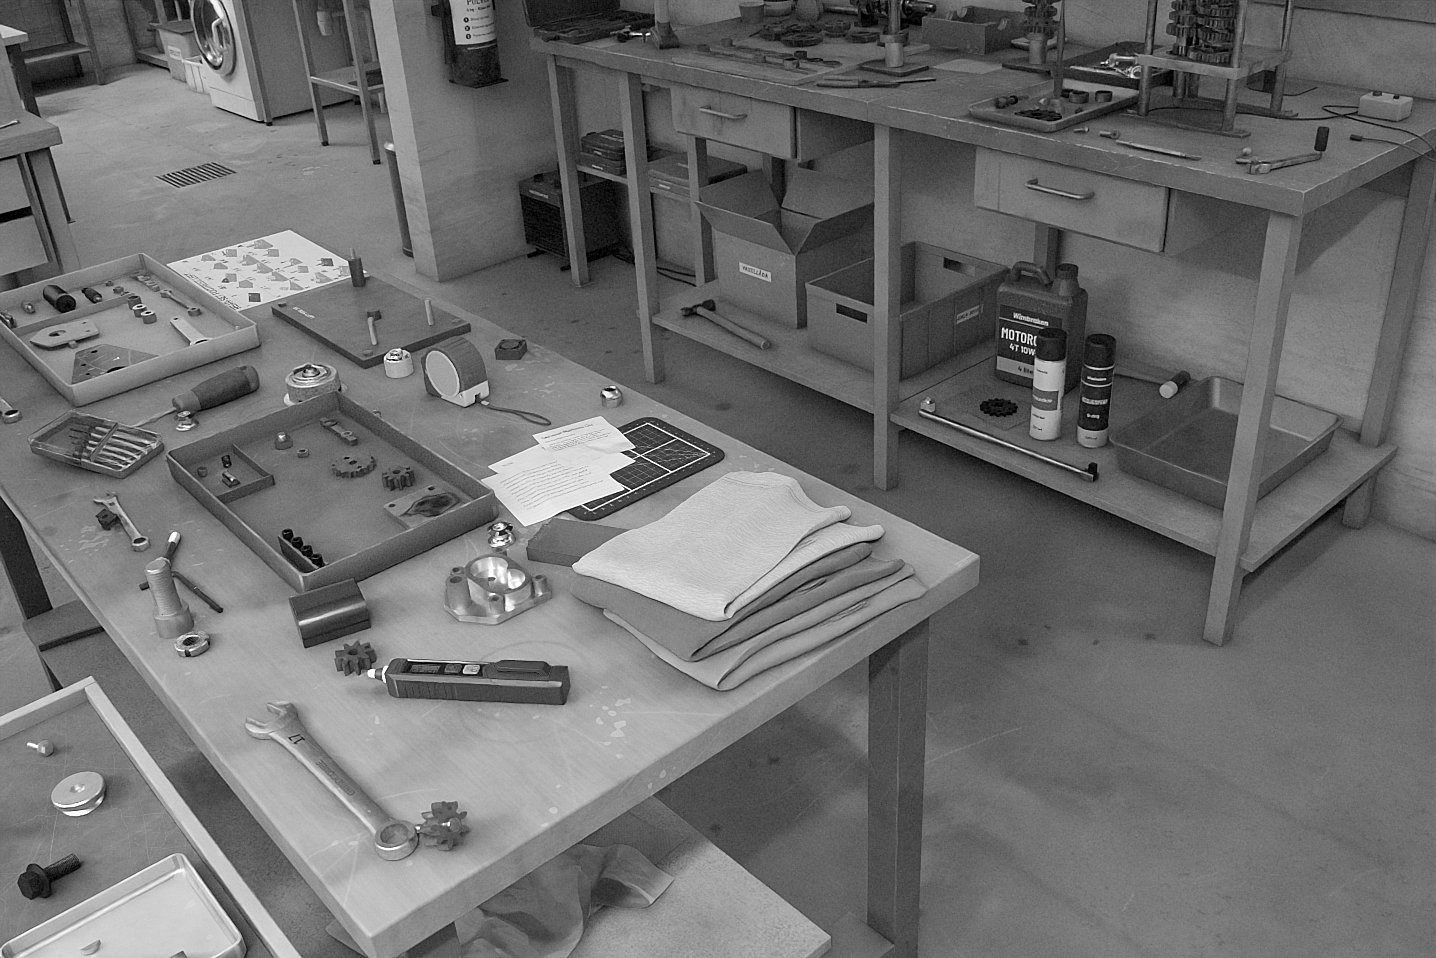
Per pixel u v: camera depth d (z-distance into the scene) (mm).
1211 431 2733
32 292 1810
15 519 1866
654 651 1028
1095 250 3070
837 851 2036
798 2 3280
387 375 1528
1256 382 2159
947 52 2887
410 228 4357
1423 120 2242
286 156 5901
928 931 1888
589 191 4303
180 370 1569
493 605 1074
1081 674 2378
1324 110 2324
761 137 2840
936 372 3063
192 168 5849
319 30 6526
